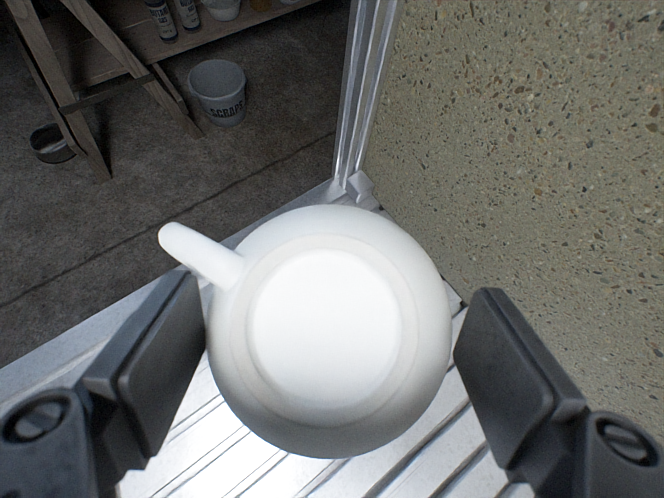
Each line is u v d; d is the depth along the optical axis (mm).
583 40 169
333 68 1632
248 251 98
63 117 1145
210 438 331
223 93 1470
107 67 1184
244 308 88
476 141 260
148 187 1302
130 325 72
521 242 278
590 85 177
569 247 242
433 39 242
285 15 1760
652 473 55
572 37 172
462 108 254
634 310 226
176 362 85
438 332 93
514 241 284
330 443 86
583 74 177
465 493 328
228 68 1364
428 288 94
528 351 75
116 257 1183
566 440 65
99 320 366
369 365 86
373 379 85
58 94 960
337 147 400
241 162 1379
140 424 69
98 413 63
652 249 196
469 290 384
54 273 1146
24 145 1335
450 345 103
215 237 1240
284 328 89
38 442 52
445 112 270
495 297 92
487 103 234
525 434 71
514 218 270
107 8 1303
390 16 250
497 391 83
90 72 1169
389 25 256
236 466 323
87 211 1244
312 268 92
